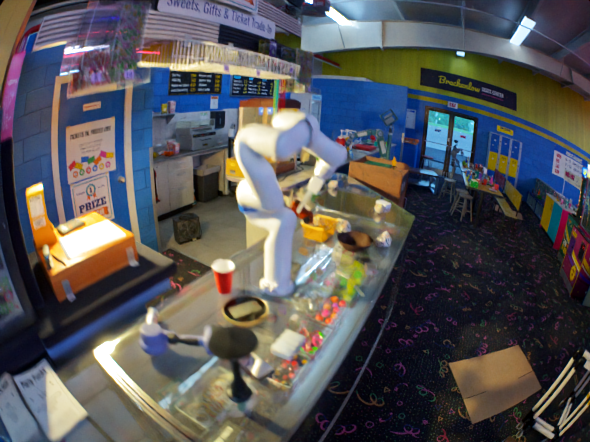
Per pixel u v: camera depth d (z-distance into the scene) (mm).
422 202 5629
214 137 4617
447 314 2414
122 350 791
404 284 2899
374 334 1986
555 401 998
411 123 8329
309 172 2748
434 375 1748
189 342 737
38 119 1365
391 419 1432
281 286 1072
